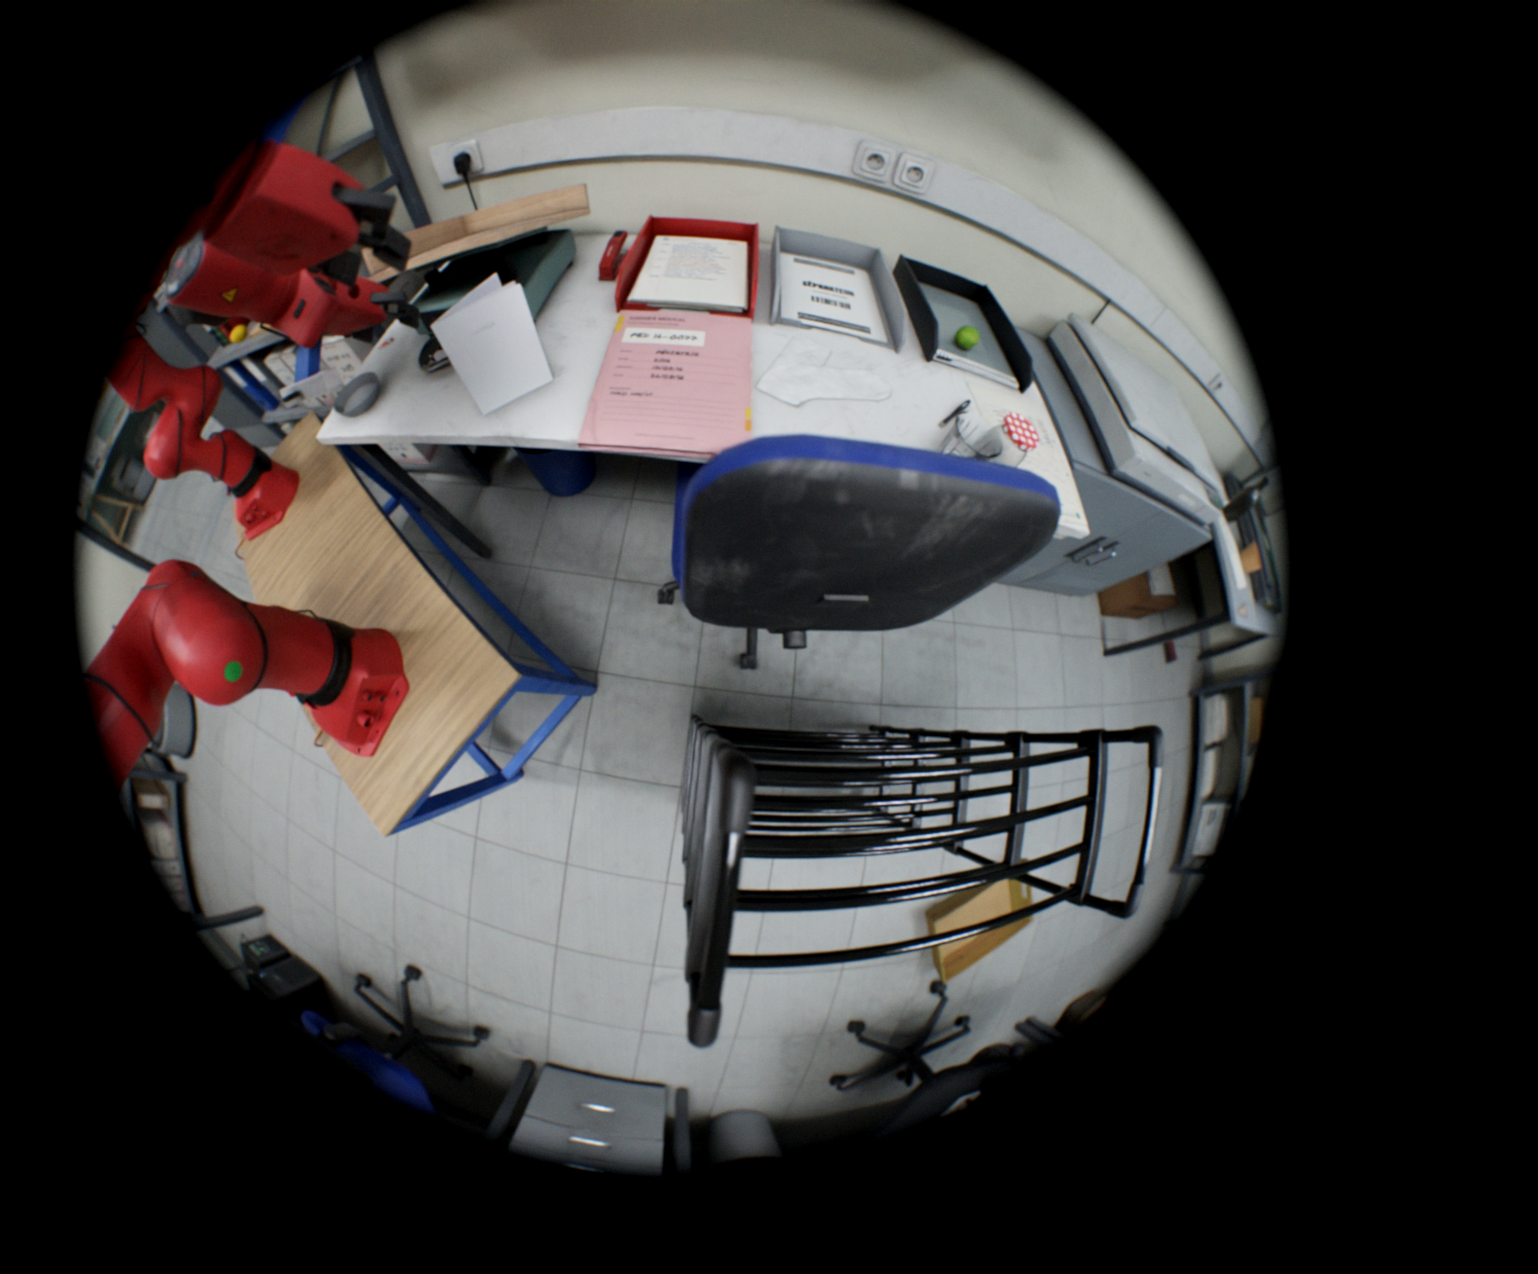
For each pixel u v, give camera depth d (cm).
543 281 58.8
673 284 62.0
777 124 45.5
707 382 53.8
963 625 116.6
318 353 29.0
